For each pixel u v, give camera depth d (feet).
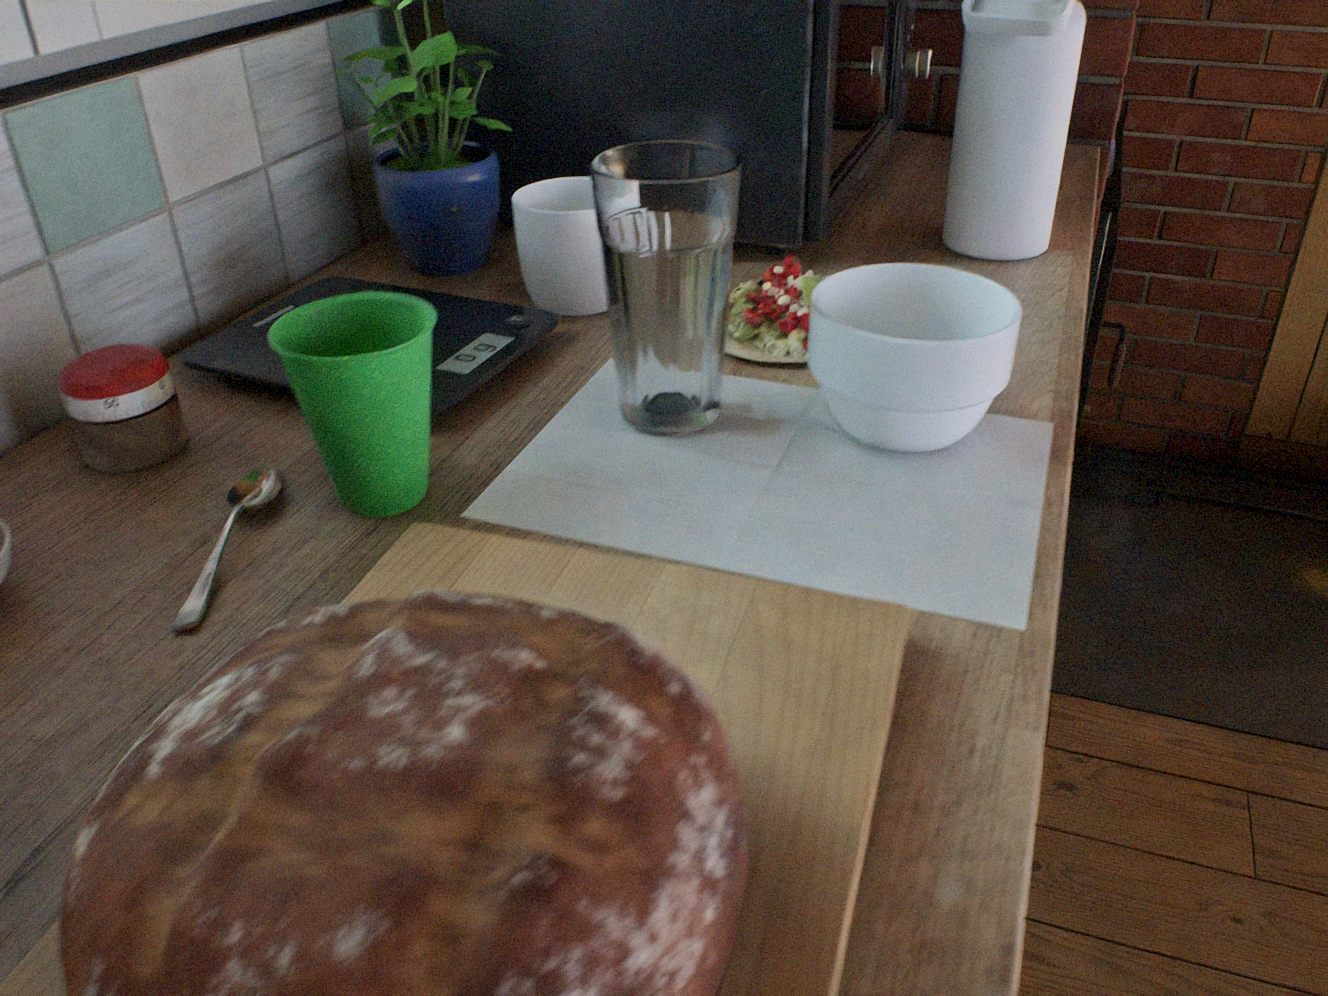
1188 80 6.506
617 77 2.819
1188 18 6.329
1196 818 5.001
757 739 1.346
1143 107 6.667
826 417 2.193
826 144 2.748
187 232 2.523
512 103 2.963
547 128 2.965
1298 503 7.231
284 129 2.775
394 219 2.815
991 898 1.214
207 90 2.499
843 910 1.131
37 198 2.125
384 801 0.885
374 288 2.698
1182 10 6.317
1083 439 6.543
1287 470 7.506
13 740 1.455
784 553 1.793
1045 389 2.282
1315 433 7.305
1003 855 1.264
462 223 2.810
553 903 0.827
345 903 0.821
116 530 1.895
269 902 0.827
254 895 0.830
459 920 0.824
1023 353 2.435
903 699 1.494
